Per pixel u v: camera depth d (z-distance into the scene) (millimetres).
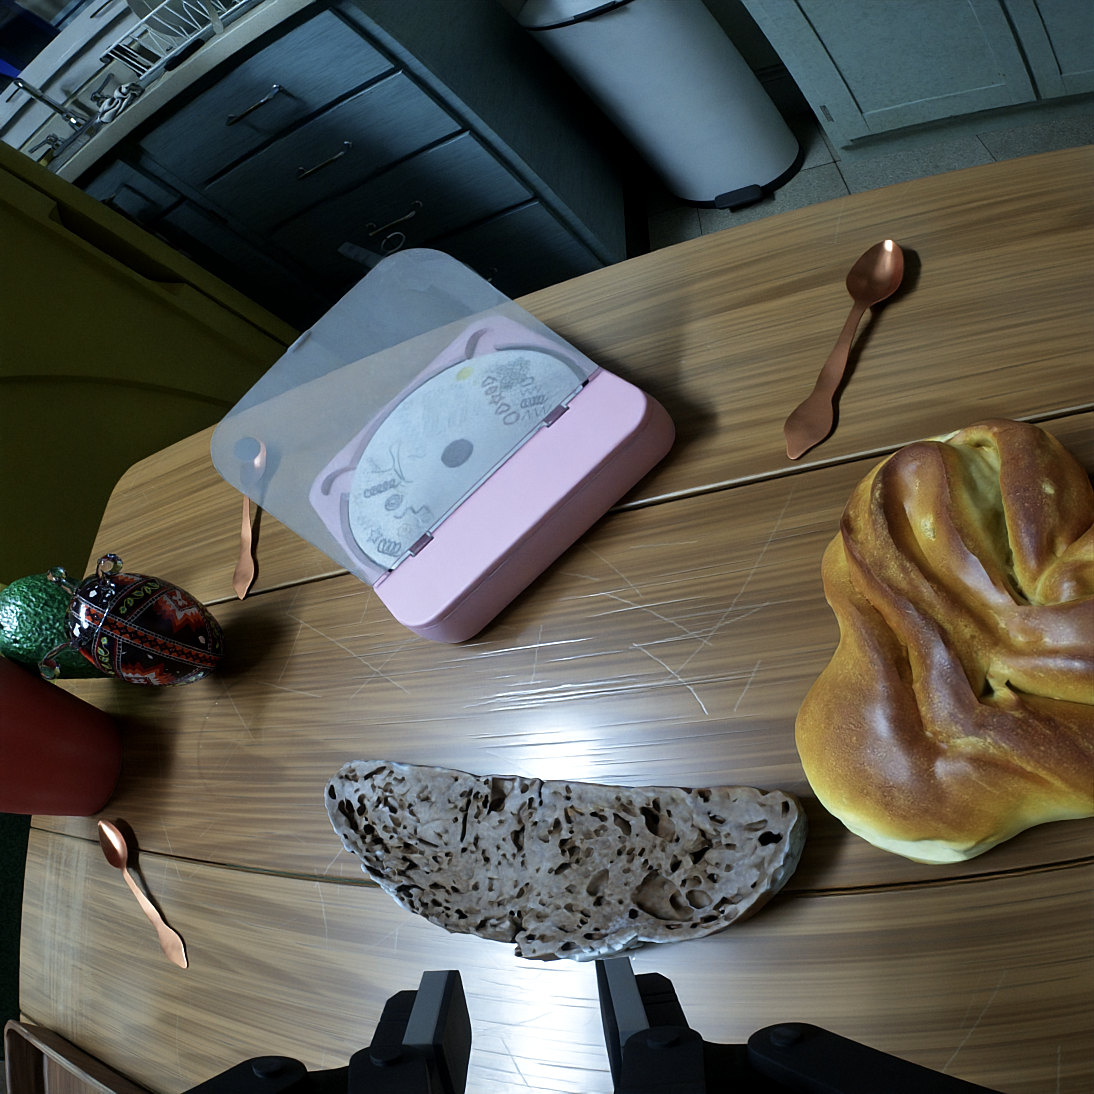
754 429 300
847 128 1237
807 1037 101
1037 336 248
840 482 271
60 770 384
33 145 1558
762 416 300
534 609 317
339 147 1108
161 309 952
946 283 279
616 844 241
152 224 1269
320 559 402
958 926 184
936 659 181
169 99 962
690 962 221
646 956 229
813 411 286
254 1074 99
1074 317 242
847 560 226
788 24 1029
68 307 827
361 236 1303
